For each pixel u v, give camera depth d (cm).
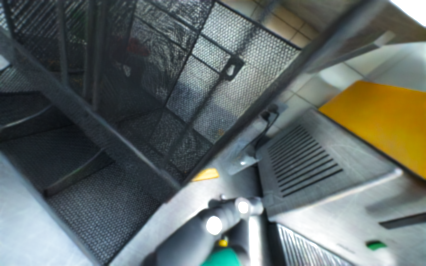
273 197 36.4
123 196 24.1
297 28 40.7
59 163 23.2
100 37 8.6
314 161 32.5
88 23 9.3
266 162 47.9
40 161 22.3
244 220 16.3
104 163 26.7
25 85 31.2
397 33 24.5
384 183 21.4
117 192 24.2
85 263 16.9
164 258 10.1
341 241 31.1
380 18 23.7
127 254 19.2
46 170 21.8
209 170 38.3
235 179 41.9
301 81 47.4
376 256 30.9
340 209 26.2
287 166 38.6
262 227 33.6
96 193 22.7
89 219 20.0
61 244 17.1
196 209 28.9
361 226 27.2
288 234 31.4
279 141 48.7
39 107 28.9
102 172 25.3
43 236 16.9
